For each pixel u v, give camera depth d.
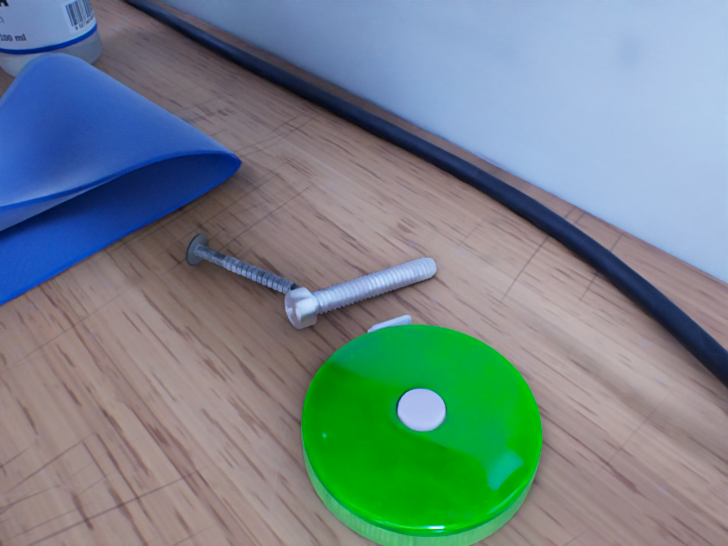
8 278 0.164
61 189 0.165
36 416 0.132
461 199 0.192
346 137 0.221
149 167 0.204
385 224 0.182
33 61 0.229
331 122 0.229
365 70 0.244
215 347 0.147
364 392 0.123
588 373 0.140
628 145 0.172
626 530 0.112
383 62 0.233
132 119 0.193
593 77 0.170
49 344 0.148
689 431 0.128
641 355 0.144
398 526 0.104
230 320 0.153
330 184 0.198
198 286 0.163
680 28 0.146
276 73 0.249
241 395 0.136
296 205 0.190
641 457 0.124
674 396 0.135
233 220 0.184
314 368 0.142
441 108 0.222
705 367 0.135
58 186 0.175
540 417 0.131
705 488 0.118
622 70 0.163
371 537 0.110
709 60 0.145
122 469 0.123
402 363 0.129
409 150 0.210
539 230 0.180
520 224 0.182
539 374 0.140
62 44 0.252
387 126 0.215
